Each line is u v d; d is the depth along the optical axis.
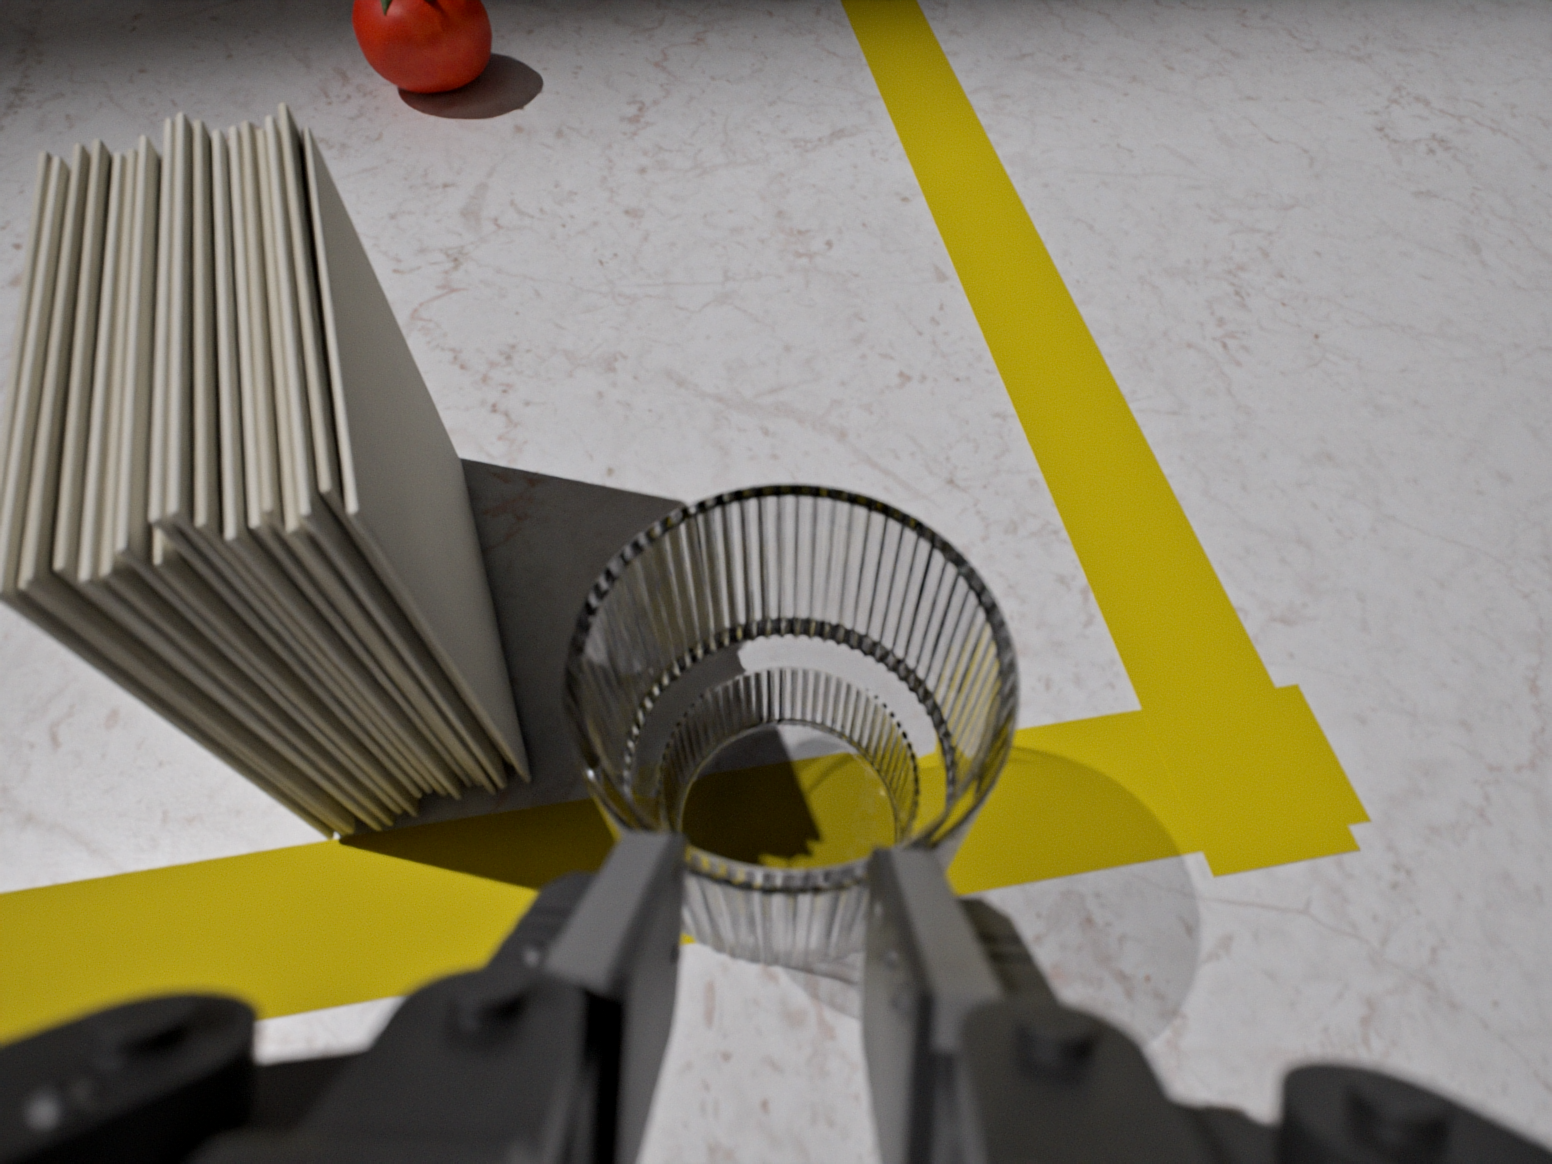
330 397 0.154
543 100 0.415
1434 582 0.272
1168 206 0.375
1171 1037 0.203
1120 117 0.413
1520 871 0.224
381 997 0.205
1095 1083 0.054
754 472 0.293
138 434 0.145
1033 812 0.231
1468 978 0.210
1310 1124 0.051
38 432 0.148
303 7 0.461
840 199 0.376
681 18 0.459
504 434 0.301
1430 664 0.256
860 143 0.399
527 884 0.220
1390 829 0.230
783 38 0.449
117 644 0.142
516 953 0.077
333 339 0.160
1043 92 0.424
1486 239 0.365
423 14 0.380
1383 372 0.322
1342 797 0.234
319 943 0.212
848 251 0.357
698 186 0.380
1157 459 0.298
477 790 0.233
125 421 0.144
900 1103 0.069
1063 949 0.213
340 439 0.147
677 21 0.458
